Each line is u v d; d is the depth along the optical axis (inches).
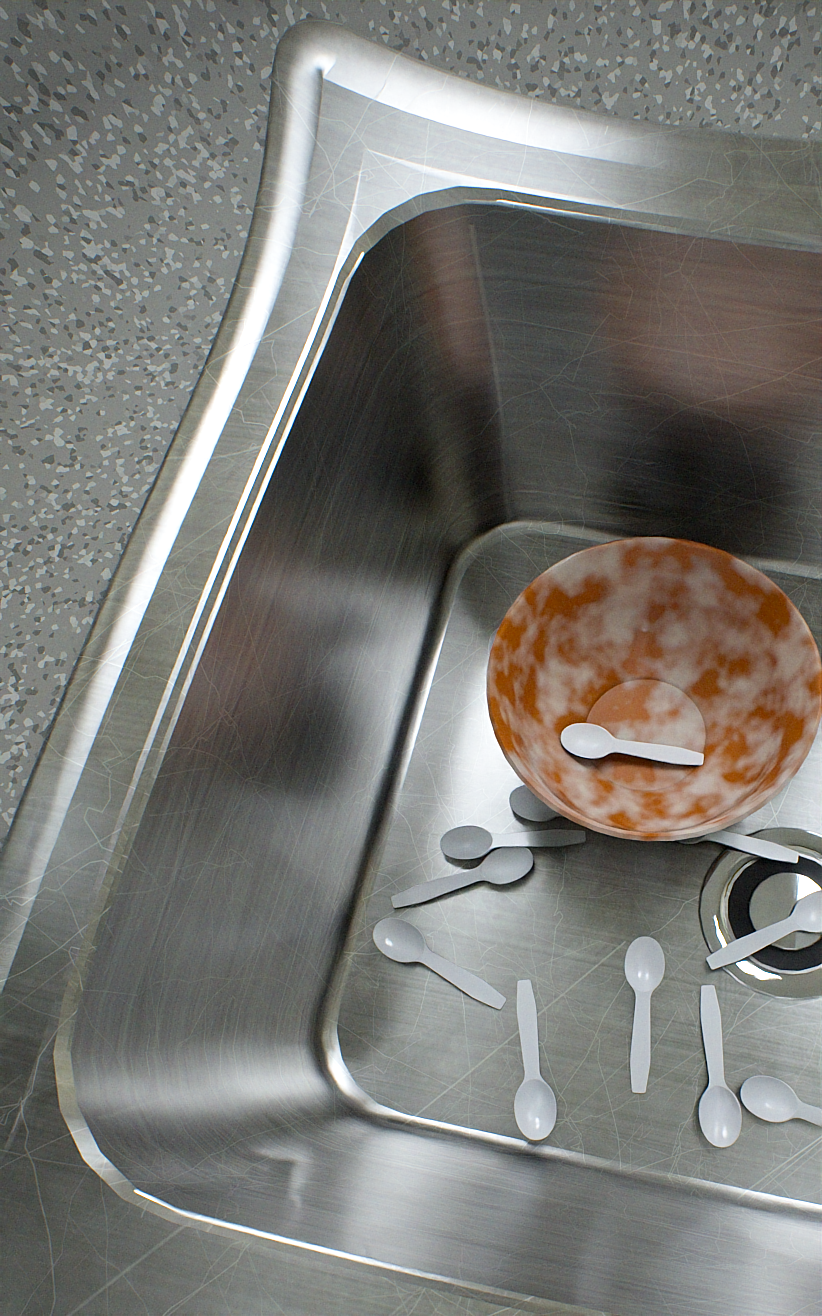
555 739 15.65
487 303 12.76
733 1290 9.14
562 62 11.81
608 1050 14.80
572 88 11.73
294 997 13.71
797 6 11.83
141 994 9.60
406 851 15.83
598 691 16.26
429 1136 14.25
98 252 11.07
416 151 11.41
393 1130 14.16
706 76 11.72
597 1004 15.02
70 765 9.04
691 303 12.13
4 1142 8.03
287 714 11.79
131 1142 8.71
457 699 16.65
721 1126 14.36
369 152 11.40
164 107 11.56
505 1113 14.55
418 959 15.09
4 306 10.83
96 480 10.21
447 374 13.77
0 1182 7.94
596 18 11.92
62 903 8.67
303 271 10.94
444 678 16.77
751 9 11.86
